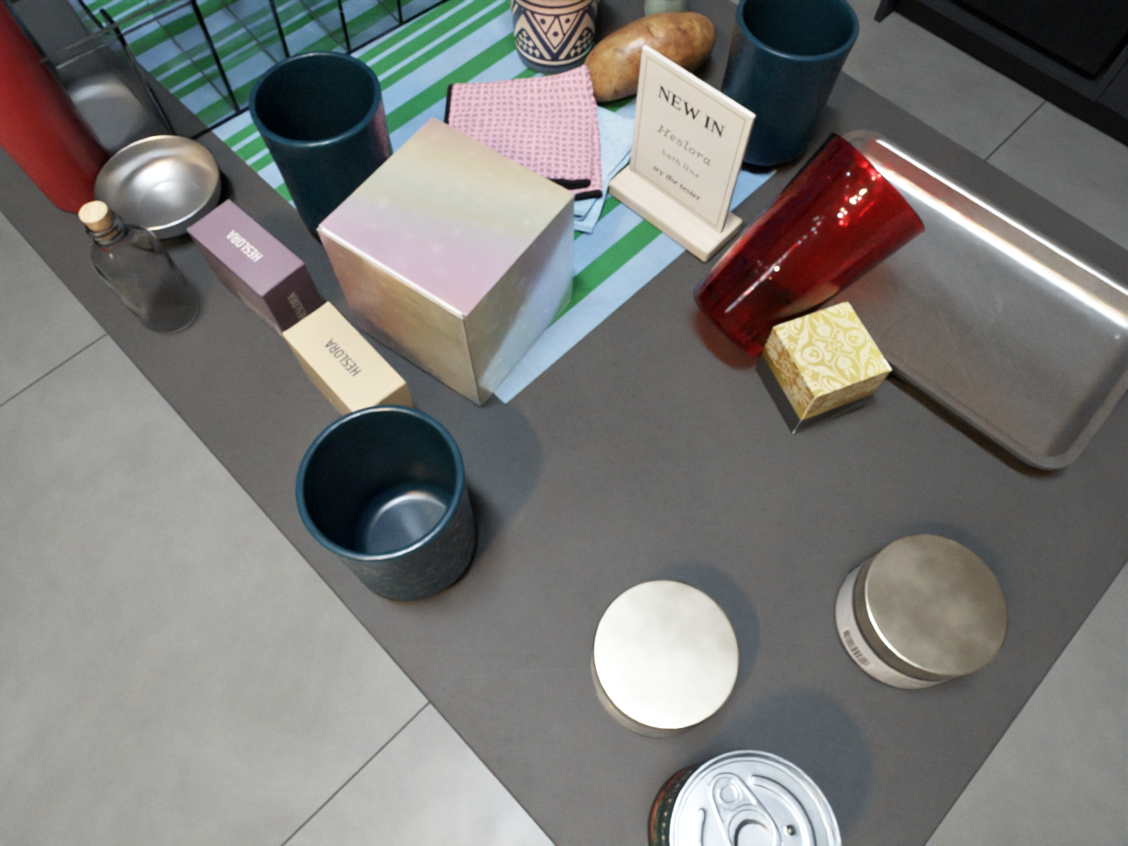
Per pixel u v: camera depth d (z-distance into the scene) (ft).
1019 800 3.736
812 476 1.609
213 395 1.678
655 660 1.285
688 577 1.518
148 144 1.870
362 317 1.671
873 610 1.323
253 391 1.683
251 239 1.618
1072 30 5.108
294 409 1.665
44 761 3.774
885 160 1.924
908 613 1.321
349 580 1.510
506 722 1.403
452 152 1.525
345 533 1.428
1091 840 3.666
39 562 4.189
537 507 1.576
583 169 1.888
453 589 1.504
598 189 1.865
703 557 1.535
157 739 3.820
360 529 1.506
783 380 1.601
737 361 1.724
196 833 3.649
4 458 4.442
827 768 1.375
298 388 1.687
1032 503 1.588
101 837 3.639
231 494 4.361
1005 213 1.814
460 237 1.438
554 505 1.578
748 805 1.056
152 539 4.248
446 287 1.390
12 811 3.682
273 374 1.701
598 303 1.782
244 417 1.656
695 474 1.609
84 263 1.822
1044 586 1.516
